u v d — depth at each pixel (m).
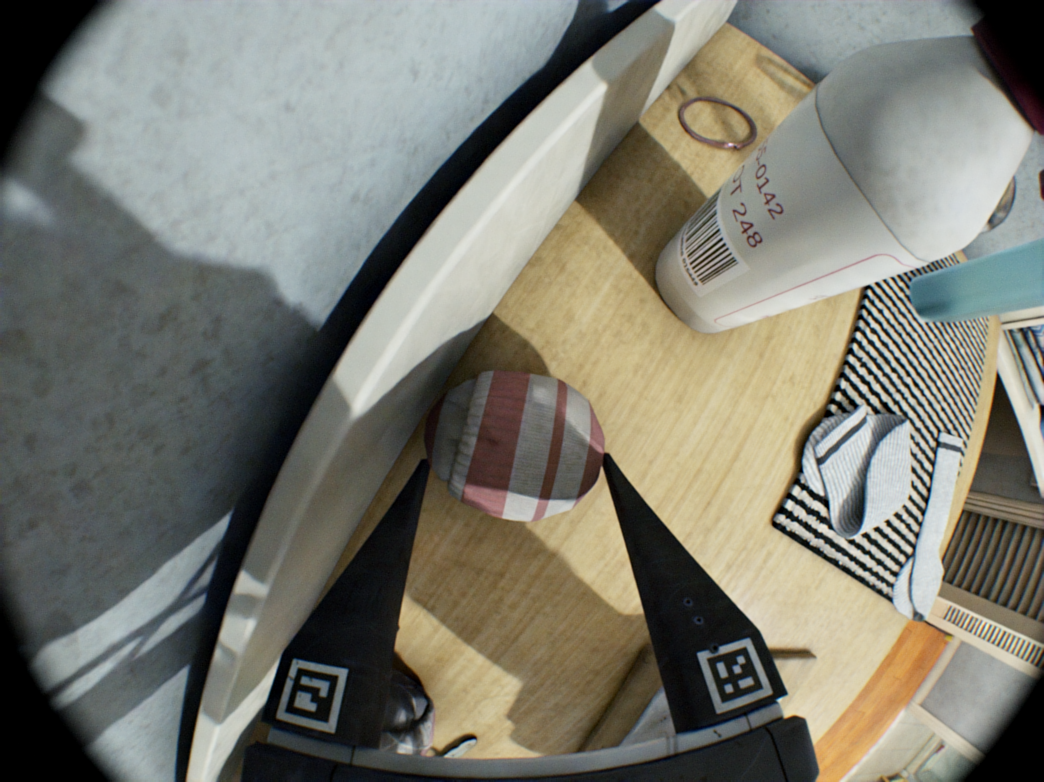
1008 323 0.208
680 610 0.086
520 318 0.191
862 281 0.081
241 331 0.078
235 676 0.092
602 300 0.193
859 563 0.190
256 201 0.059
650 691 0.177
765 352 0.196
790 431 0.195
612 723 0.175
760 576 0.191
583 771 0.052
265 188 0.059
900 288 0.199
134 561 0.061
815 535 0.189
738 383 0.194
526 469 0.127
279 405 0.114
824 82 0.055
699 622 0.080
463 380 0.189
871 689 1.105
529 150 0.102
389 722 0.135
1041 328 0.188
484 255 0.120
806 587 0.192
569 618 0.186
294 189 0.067
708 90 0.202
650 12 0.107
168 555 0.077
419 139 0.096
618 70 0.106
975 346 0.204
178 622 0.090
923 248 0.053
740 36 0.208
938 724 0.790
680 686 0.068
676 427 0.192
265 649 0.119
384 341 0.099
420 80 0.076
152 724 0.072
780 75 0.207
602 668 0.186
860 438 0.185
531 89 0.130
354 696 0.061
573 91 0.104
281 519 0.095
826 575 0.193
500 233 0.120
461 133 0.114
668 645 0.079
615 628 0.187
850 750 1.088
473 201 0.101
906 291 0.200
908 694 1.116
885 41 0.130
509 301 0.191
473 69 0.090
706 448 0.192
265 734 0.171
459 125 0.109
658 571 0.100
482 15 0.072
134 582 0.061
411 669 0.181
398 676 0.163
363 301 0.132
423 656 0.182
